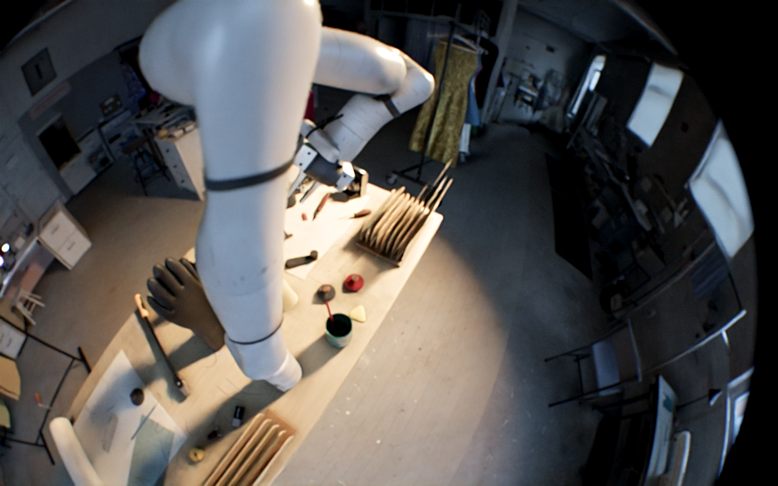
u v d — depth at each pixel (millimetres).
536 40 3985
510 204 2448
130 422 555
